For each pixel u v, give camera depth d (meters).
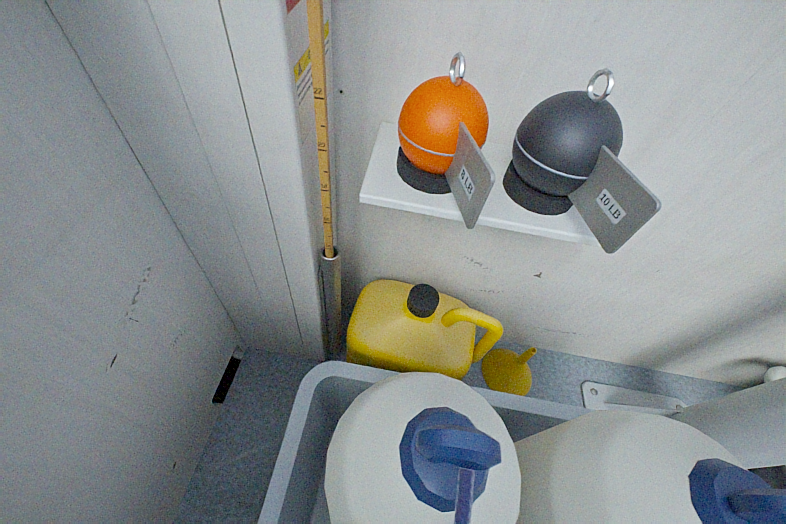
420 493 0.196
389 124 0.415
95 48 0.264
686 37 0.309
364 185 0.344
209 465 0.617
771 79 0.324
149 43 0.254
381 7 0.326
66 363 0.314
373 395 0.259
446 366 0.533
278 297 0.543
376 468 0.215
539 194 0.334
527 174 0.321
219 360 0.628
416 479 0.196
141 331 0.406
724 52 0.313
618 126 0.286
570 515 0.258
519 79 0.358
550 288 0.634
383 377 0.484
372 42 0.351
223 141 0.316
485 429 0.230
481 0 0.310
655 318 0.659
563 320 0.714
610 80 0.268
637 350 0.766
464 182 0.289
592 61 0.335
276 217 0.390
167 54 0.260
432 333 0.533
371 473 0.216
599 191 0.288
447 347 0.536
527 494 0.313
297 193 0.354
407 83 0.379
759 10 0.287
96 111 0.298
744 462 0.518
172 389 0.493
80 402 0.337
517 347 0.823
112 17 0.244
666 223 0.476
